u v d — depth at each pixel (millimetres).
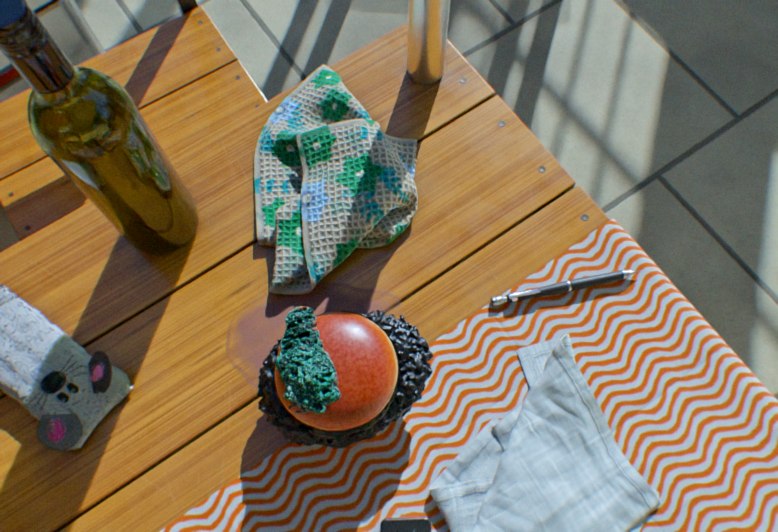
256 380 625
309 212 653
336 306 649
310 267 637
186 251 671
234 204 689
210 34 1099
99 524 581
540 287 647
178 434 608
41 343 614
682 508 583
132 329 643
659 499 586
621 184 1507
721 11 1676
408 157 702
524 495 566
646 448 601
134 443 605
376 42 760
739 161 1526
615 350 633
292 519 581
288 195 686
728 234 1463
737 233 1463
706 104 1580
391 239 660
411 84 740
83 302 652
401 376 573
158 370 629
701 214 1480
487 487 588
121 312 649
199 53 1086
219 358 633
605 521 565
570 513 562
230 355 634
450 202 689
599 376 624
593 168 1521
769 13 1674
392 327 587
